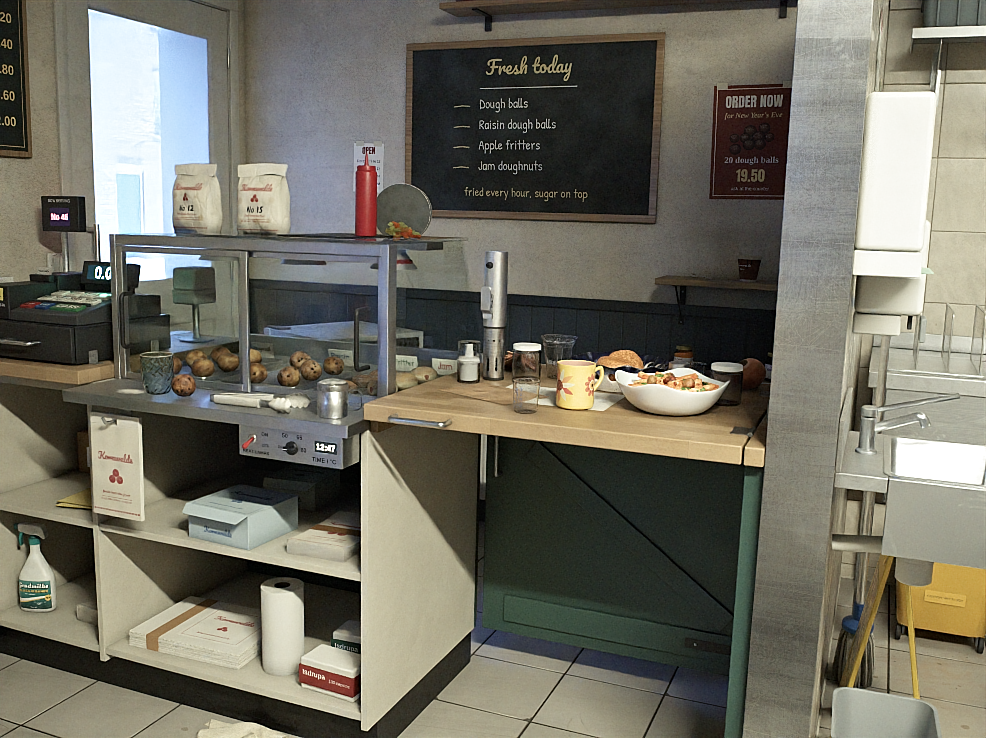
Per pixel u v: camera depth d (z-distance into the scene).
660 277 3.611
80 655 2.731
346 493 2.890
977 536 1.732
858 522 3.611
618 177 3.760
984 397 2.801
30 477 2.892
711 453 1.857
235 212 4.374
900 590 3.069
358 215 2.408
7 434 2.800
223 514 2.392
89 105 3.540
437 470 2.560
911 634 2.310
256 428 2.211
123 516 2.448
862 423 1.960
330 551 2.334
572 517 2.724
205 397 2.366
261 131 4.374
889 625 3.232
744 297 3.653
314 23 4.188
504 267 2.427
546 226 3.916
